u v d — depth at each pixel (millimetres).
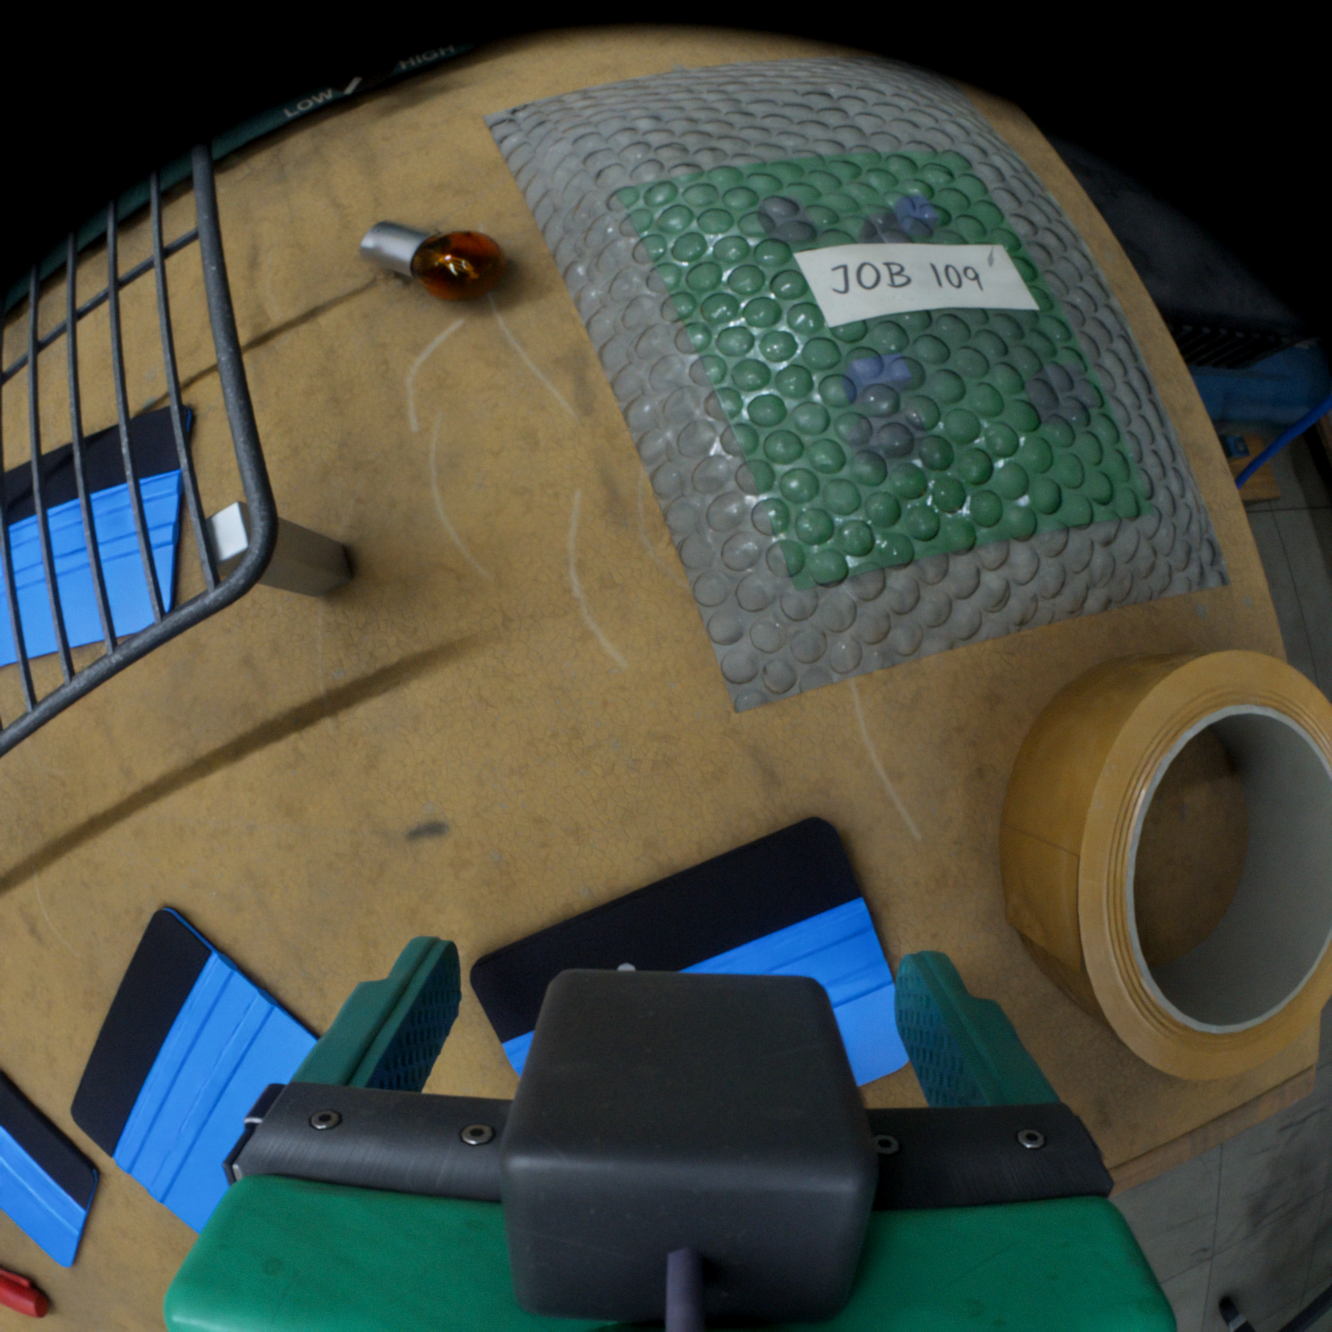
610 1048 79
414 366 176
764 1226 66
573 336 173
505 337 174
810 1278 68
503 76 141
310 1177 92
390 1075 145
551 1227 67
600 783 204
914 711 197
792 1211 65
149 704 201
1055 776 173
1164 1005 164
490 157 154
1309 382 490
